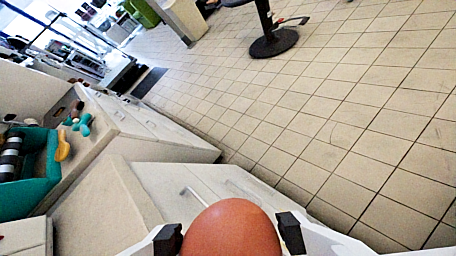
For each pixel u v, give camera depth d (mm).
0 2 3602
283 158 946
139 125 659
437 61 815
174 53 2495
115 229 208
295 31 1389
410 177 665
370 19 1119
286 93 1155
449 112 703
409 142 718
